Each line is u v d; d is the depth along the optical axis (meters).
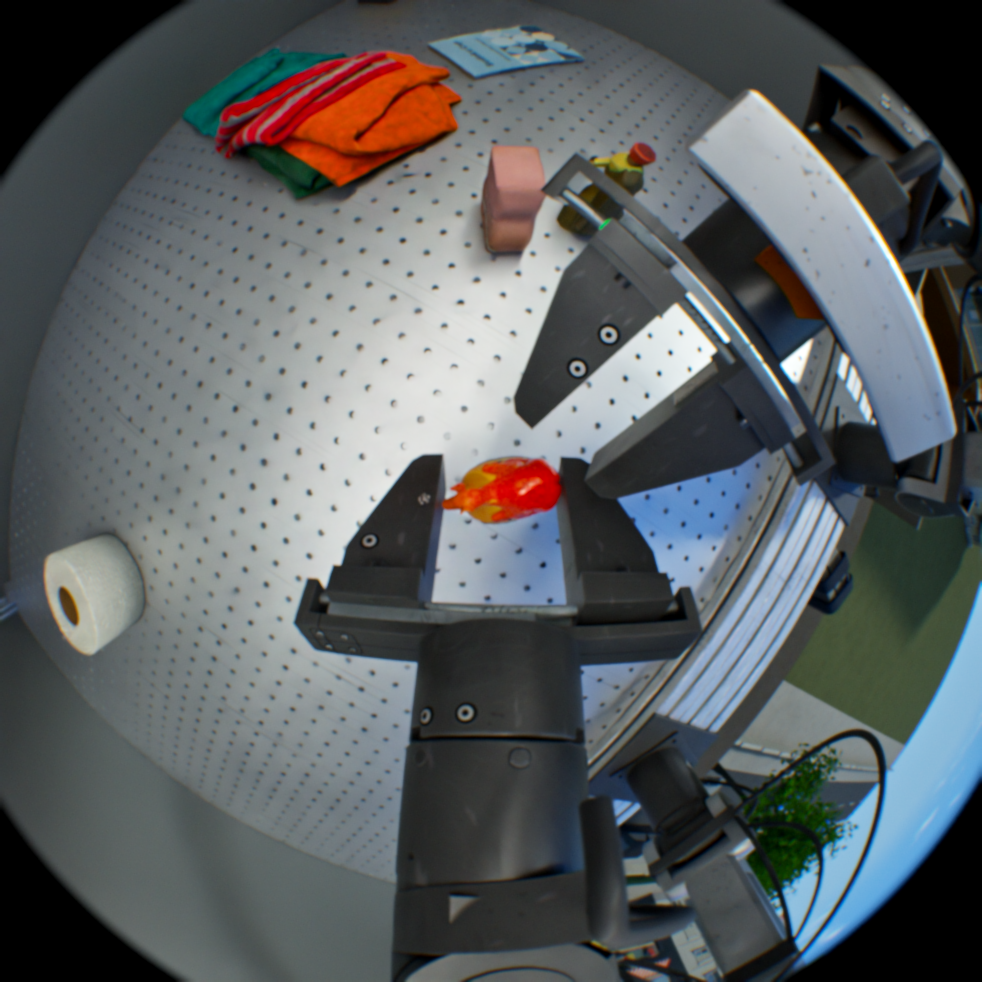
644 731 0.343
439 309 0.316
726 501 0.362
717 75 0.244
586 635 0.130
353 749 0.371
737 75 0.218
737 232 0.086
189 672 0.348
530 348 0.326
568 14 0.242
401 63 0.212
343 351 0.314
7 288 0.131
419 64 0.231
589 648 0.135
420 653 0.128
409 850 0.075
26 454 0.280
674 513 0.358
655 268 0.106
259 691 0.353
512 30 0.244
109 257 0.261
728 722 1.522
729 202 0.089
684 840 0.224
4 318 0.152
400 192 0.295
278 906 0.265
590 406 0.337
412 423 0.328
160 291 0.283
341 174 0.257
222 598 0.336
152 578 0.326
